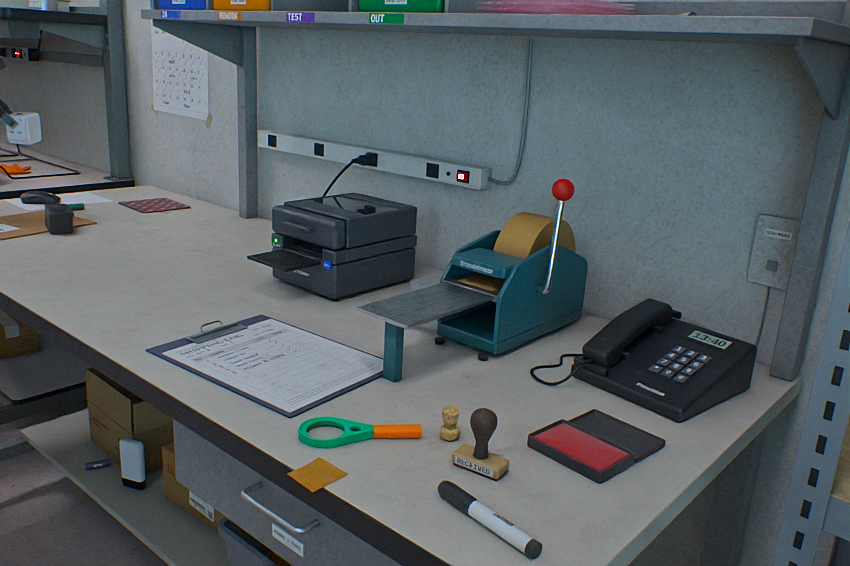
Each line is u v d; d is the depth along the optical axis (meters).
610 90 1.333
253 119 1.977
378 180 1.759
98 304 1.326
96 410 2.158
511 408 1.021
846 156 1.085
